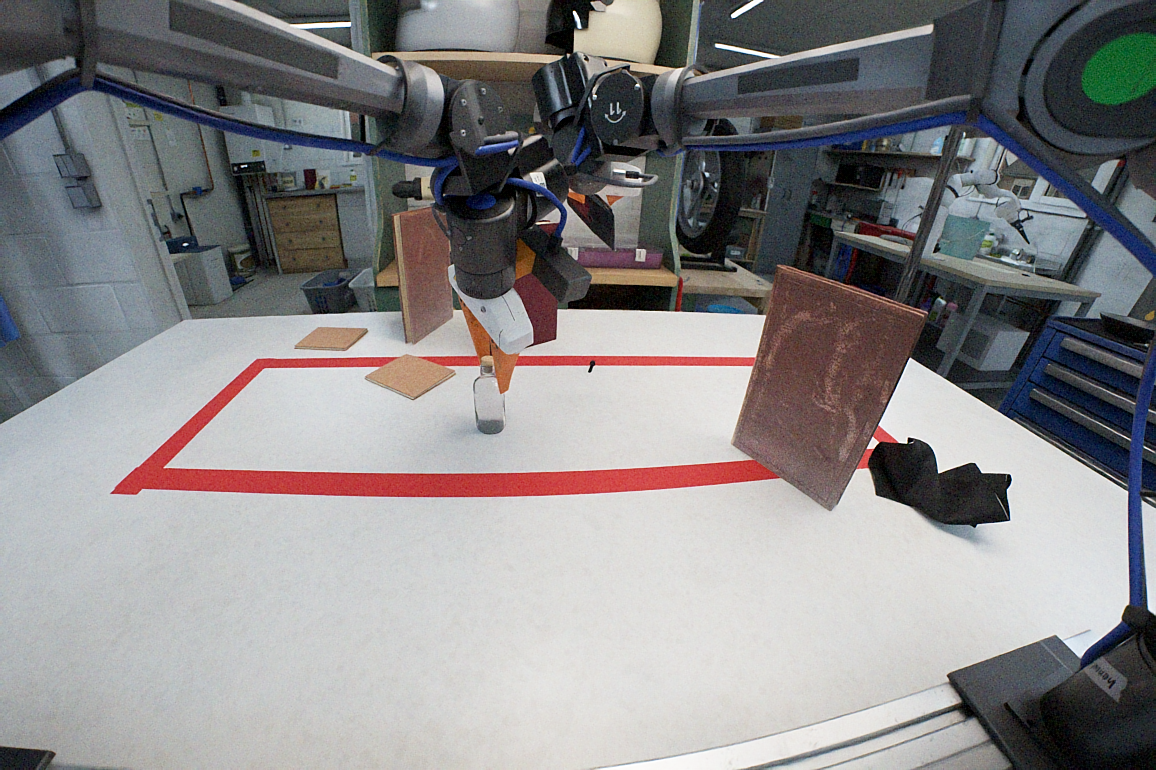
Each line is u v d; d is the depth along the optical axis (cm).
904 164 382.8
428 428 53.7
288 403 56.5
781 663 27.9
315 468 45.1
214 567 31.9
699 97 24.7
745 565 36.5
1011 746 18.1
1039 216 260.8
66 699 20.8
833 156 480.8
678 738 23.6
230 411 53.6
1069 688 18.1
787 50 322.1
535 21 105.2
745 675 27.3
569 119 34.6
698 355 77.5
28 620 24.7
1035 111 12.3
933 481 41.9
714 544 38.9
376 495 42.4
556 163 33.2
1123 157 14.3
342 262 428.2
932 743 19.2
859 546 38.0
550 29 106.8
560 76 32.7
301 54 16.0
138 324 132.1
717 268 186.7
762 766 19.2
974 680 21.7
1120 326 73.3
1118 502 42.2
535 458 49.7
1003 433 57.2
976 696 20.8
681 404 61.9
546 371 69.0
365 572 33.9
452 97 23.0
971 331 231.0
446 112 23.3
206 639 26.3
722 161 147.1
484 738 23.3
